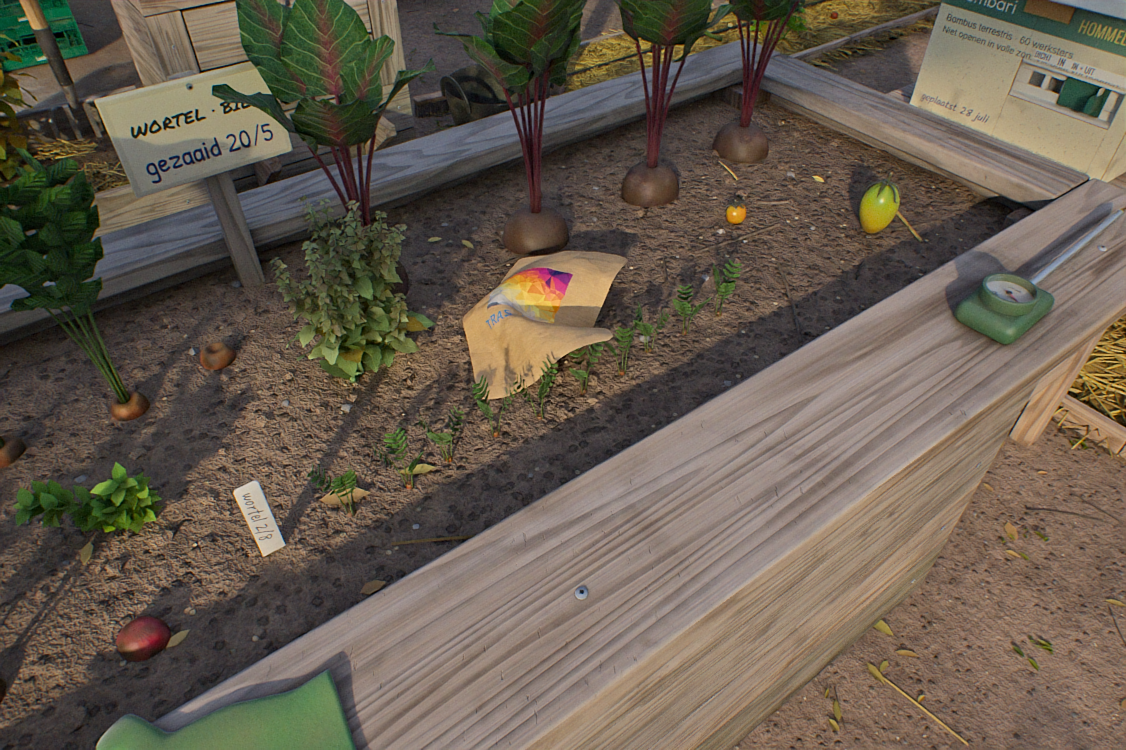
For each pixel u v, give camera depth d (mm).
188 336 712
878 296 751
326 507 564
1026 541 1338
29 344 708
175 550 536
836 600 961
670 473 524
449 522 559
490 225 850
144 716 450
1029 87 1032
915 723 1110
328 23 648
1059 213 768
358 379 669
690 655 718
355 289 599
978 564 1305
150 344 703
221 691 414
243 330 716
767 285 758
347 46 650
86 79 2830
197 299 755
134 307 747
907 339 627
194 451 606
